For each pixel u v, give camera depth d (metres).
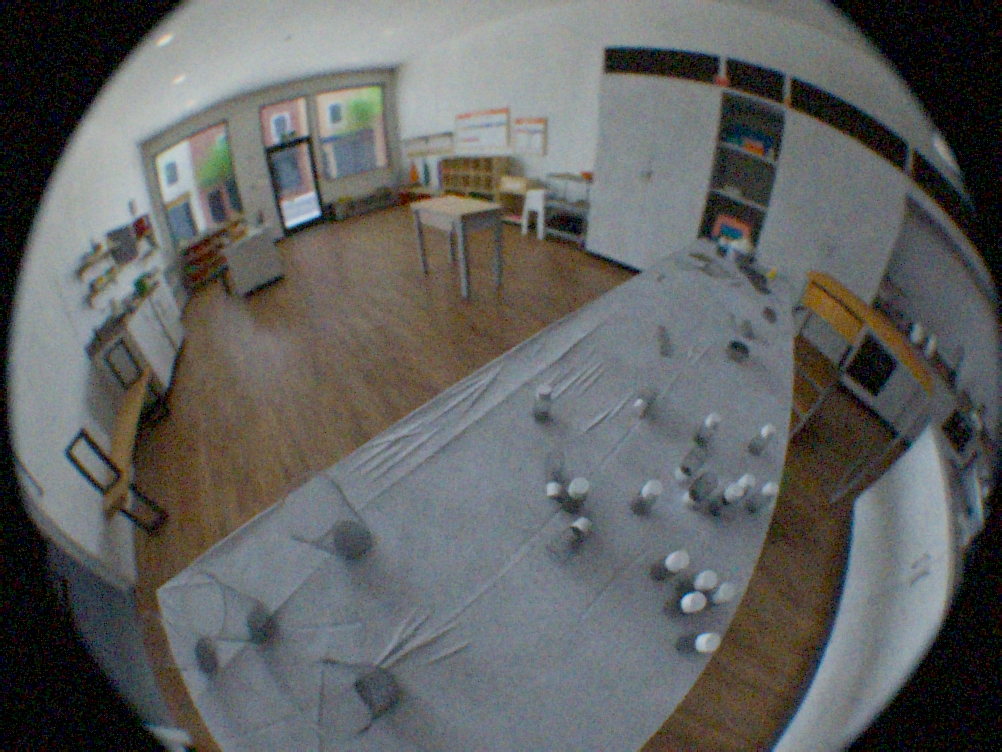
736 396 0.695
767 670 0.537
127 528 0.706
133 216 1.550
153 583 0.606
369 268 3.217
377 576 0.407
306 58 2.205
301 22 1.125
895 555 0.349
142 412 1.284
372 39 2.347
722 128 1.616
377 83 4.216
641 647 0.317
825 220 1.256
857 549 0.666
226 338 2.311
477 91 3.477
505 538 0.468
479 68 3.142
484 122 3.800
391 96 4.657
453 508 0.506
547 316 2.363
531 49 2.481
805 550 0.903
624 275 3.015
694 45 1.326
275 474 1.307
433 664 0.309
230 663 0.212
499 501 0.518
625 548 0.445
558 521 0.488
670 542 0.443
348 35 1.960
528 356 0.808
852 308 0.836
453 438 0.615
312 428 1.548
